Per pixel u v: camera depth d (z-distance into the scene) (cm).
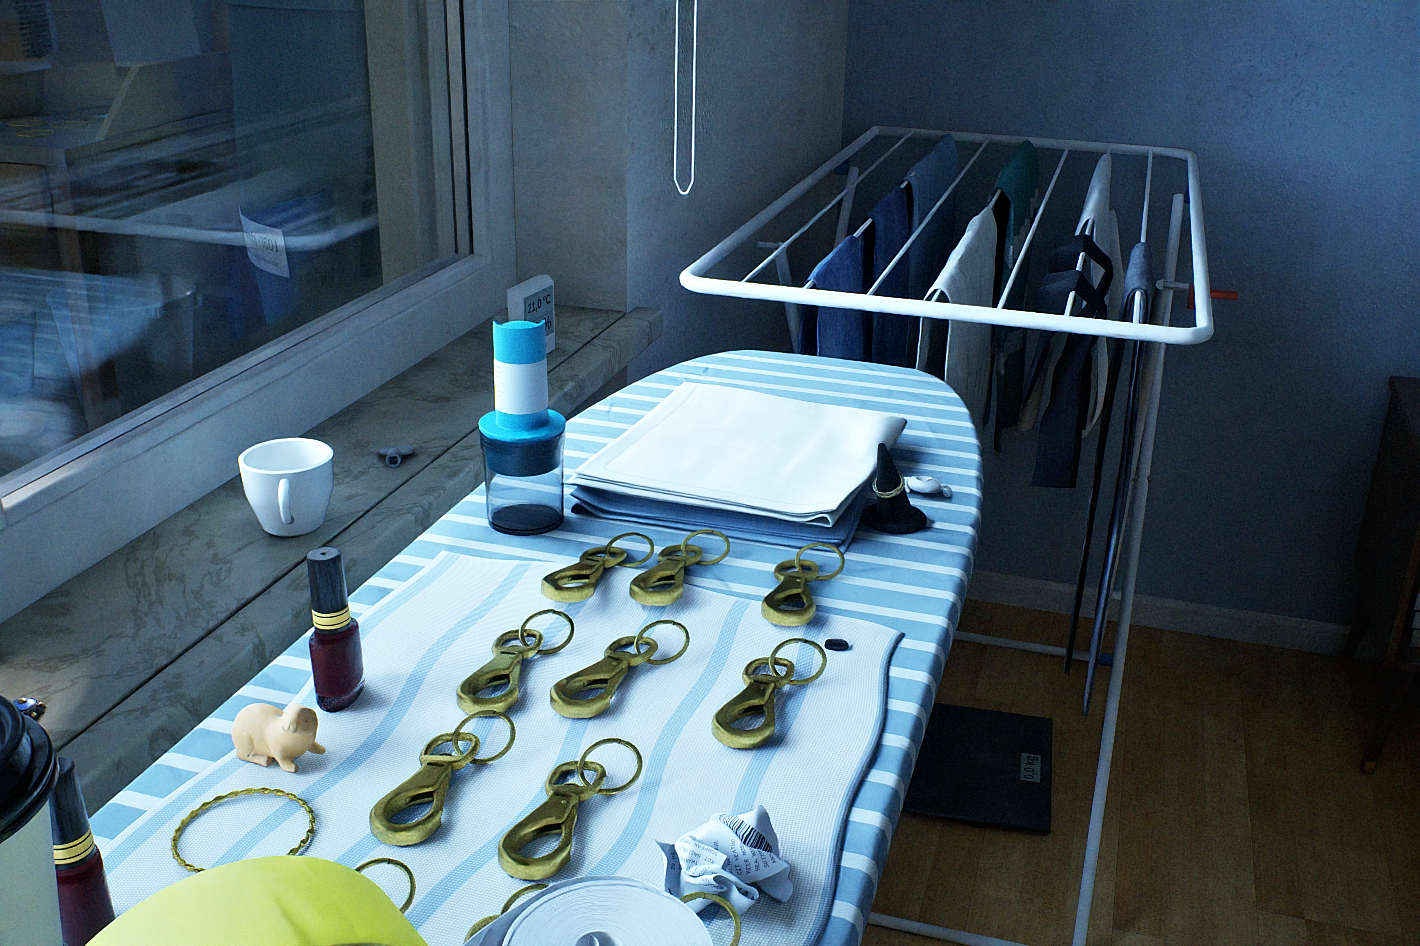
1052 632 262.0
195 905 39.8
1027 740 224.1
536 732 71.8
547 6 142.4
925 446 109.8
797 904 60.0
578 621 82.6
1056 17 230.5
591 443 108.8
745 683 76.1
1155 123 232.1
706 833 60.2
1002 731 226.4
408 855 62.4
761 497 95.2
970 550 93.2
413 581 86.6
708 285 144.6
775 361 128.5
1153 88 230.1
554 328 139.0
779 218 212.9
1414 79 217.9
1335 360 237.6
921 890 193.6
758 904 59.9
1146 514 257.8
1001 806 207.8
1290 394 242.0
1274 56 222.8
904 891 193.3
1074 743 227.9
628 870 61.9
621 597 85.5
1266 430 245.5
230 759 68.8
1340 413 240.6
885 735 72.3
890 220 181.9
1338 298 233.7
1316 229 230.7
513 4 143.4
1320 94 222.9
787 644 78.5
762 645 80.5
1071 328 135.1
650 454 102.0
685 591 86.3
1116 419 252.9
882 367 127.6
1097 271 182.2
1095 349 177.6
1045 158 239.5
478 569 88.3
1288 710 238.2
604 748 70.6
